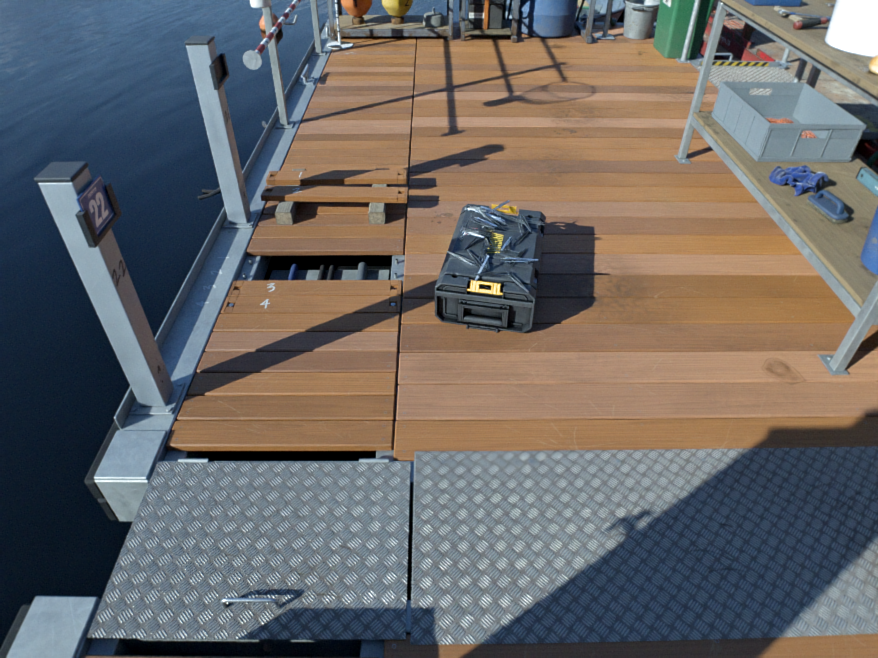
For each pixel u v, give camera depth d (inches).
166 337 79.80
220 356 77.29
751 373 75.34
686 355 77.85
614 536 57.87
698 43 173.49
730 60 169.58
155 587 53.61
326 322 82.56
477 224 88.85
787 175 91.68
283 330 81.42
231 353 77.74
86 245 55.56
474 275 79.04
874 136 131.91
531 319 78.70
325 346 78.87
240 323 82.31
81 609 51.68
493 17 187.10
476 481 62.69
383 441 66.92
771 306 85.88
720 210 107.03
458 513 59.78
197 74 85.65
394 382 73.91
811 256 79.86
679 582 54.30
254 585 53.90
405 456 65.39
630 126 136.15
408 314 84.04
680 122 138.38
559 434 67.82
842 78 73.03
